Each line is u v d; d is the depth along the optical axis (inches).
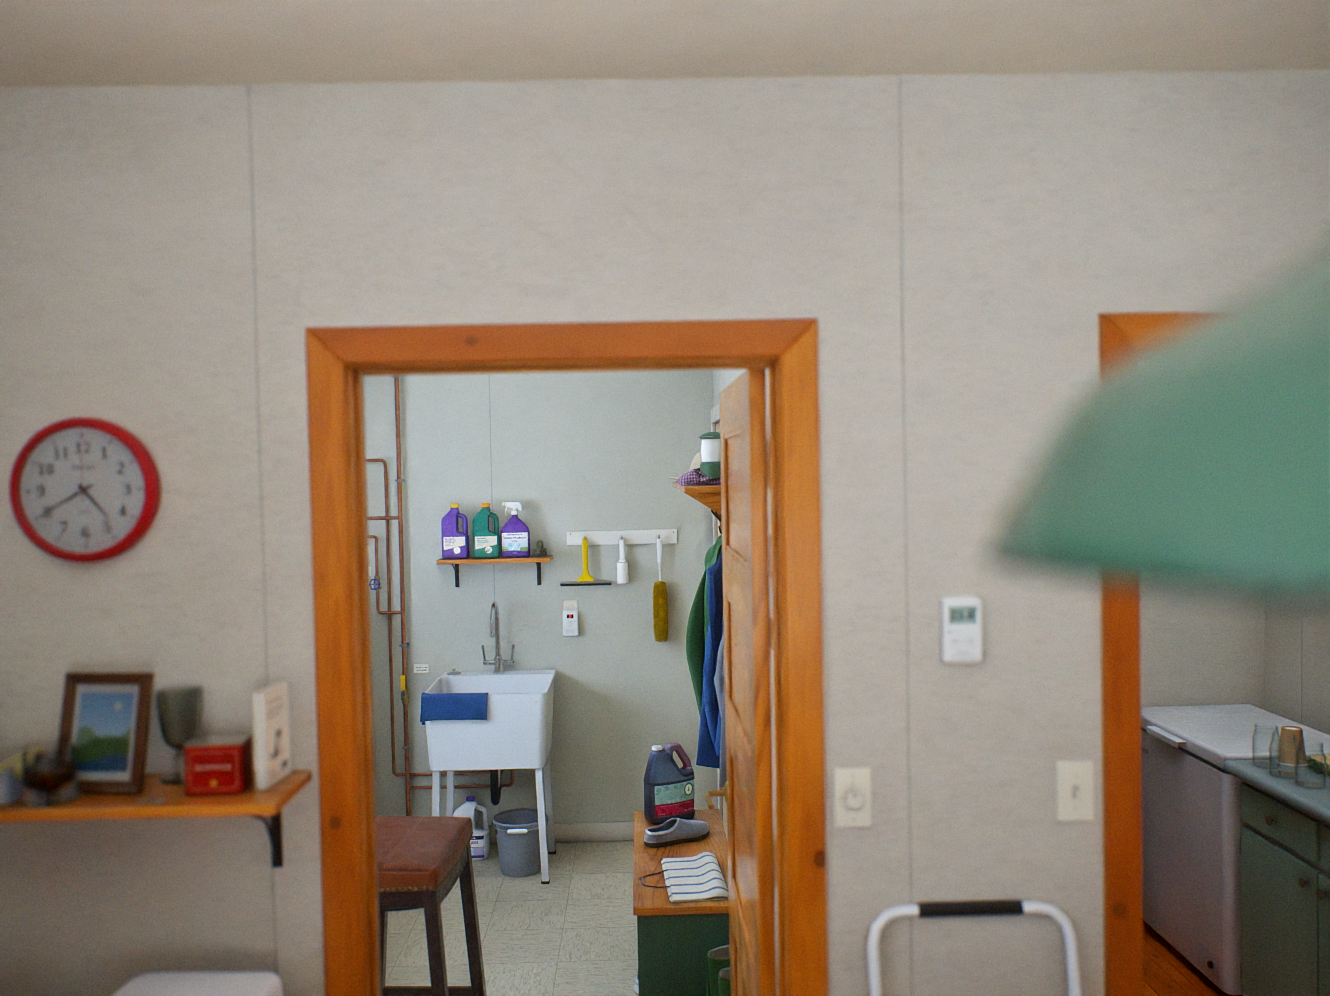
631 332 83.84
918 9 72.04
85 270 83.48
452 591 218.51
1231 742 154.20
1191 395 17.04
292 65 79.67
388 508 217.77
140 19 71.13
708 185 84.26
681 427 218.50
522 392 217.65
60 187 83.26
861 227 84.60
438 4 69.76
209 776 78.63
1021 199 84.79
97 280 83.52
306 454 84.23
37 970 84.95
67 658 84.30
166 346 83.77
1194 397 16.96
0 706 84.31
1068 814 86.04
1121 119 84.77
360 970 84.92
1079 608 85.81
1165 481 16.59
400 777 219.37
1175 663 178.78
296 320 83.92
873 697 85.68
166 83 82.80
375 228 83.84
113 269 83.52
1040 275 84.99
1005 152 84.66
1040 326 85.10
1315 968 129.88
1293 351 16.30
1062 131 84.70
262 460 84.17
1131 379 18.75
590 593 219.09
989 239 84.82
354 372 86.06
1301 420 15.44
